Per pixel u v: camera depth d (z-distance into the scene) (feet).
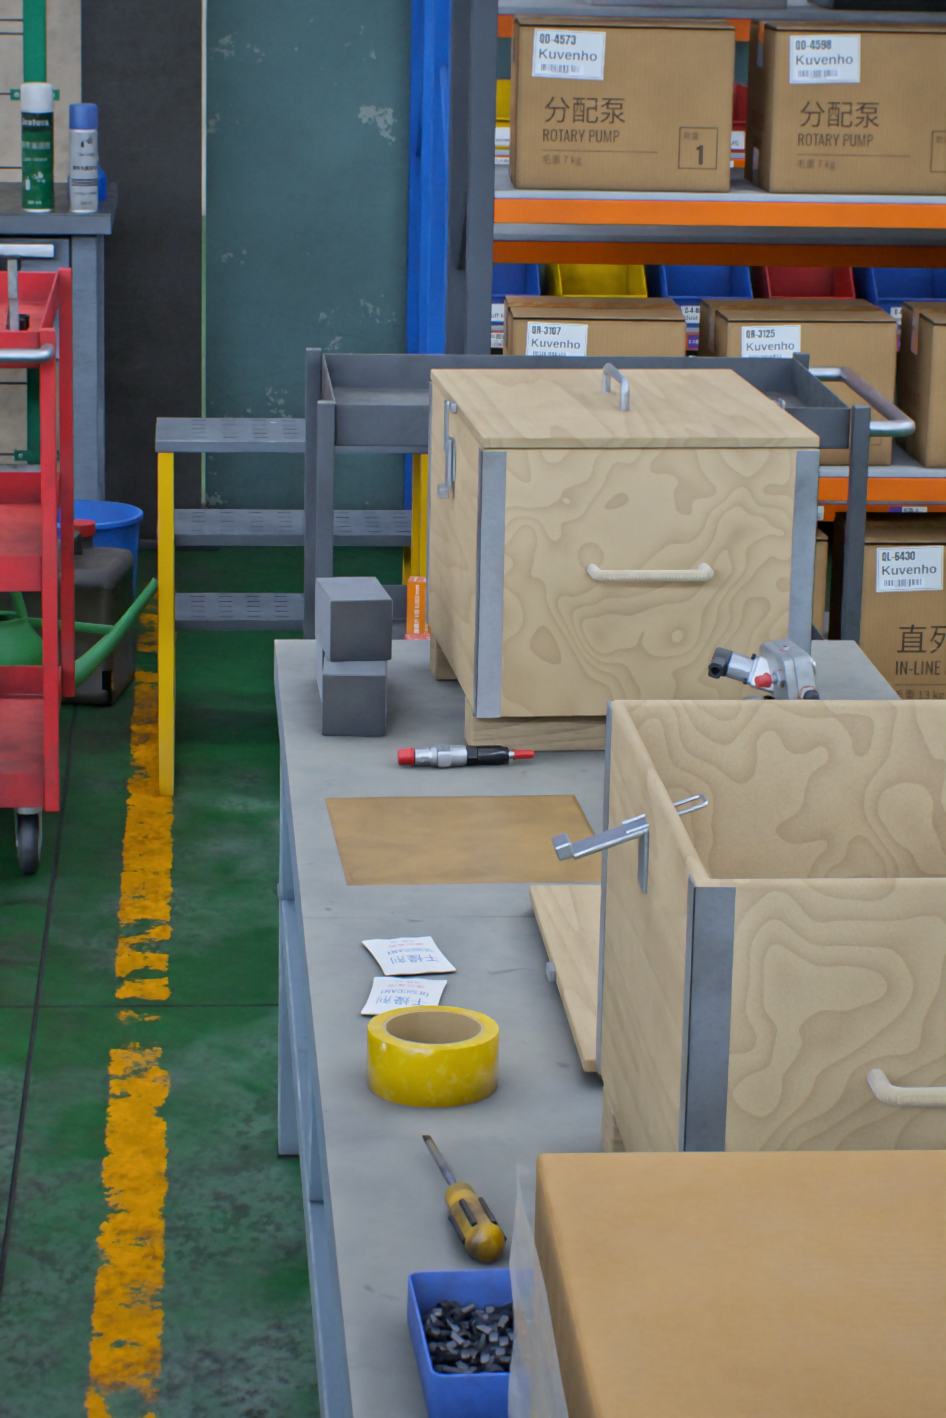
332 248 25.648
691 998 6.990
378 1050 8.790
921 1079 7.078
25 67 23.699
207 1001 15.389
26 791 16.906
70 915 16.554
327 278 25.702
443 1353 7.232
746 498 11.879
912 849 8.506
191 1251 12.691
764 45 17.775
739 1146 7.084
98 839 17.798
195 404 24.706
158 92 24.129
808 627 12.023
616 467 11.791
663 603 11.935
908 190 17.730
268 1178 13.392
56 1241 12.754
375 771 11.854
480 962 9.883
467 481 12.120
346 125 25.427
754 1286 5.079
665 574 11.772
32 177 21.975
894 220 17.699
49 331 16.274
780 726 8.399
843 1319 4.972
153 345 24.576
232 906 16.745
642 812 7.751
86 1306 12.200
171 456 18.141
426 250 24.197
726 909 6.948
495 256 19.098
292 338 25.794
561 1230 5.270
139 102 24.136
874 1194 5.433
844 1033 7.039
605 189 17.625
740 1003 7.004
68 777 18.957
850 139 17.635
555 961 9.661
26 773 16.883
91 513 21.900
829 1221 5.323
